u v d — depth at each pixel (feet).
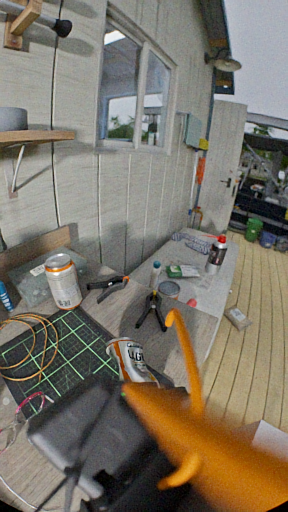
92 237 2.495
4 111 0.687
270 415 2.308
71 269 1.143
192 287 3.086
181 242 4.553
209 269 3.416
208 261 3.414
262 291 5.841
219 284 3.196
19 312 1.165
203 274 3.438
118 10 1.132
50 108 1.272
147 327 1.217
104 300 1.407
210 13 2.288
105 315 1.276
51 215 1.787
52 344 0.992
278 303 5.281
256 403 2.596
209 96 4.566
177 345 1.099
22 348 0.916
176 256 3.947
